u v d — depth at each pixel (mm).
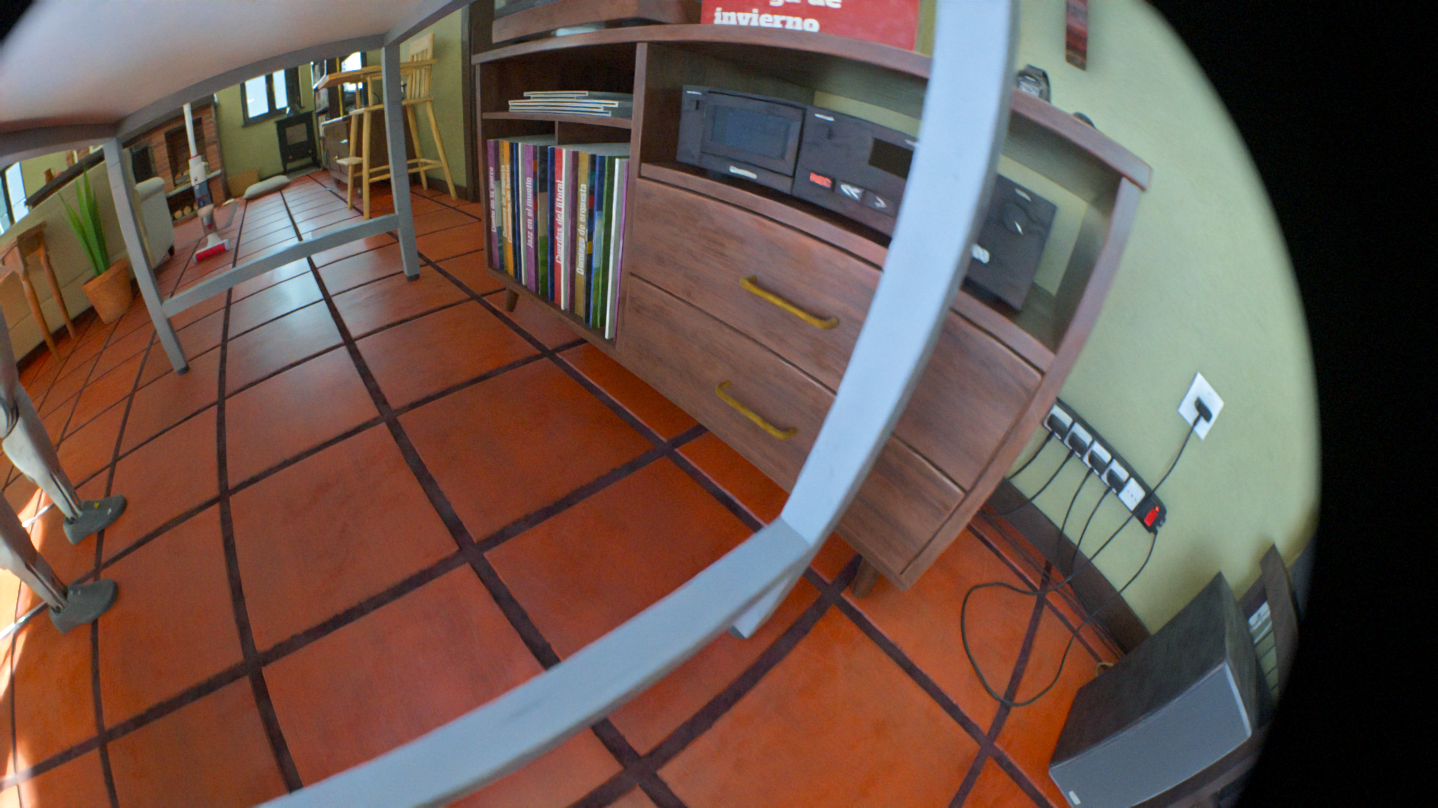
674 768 426
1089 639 462
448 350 974
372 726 435
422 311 1111
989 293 292
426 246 1490
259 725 405
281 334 1054
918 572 441
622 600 577
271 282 1351
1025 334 257
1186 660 153
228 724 394
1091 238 216
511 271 978
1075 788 260
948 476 376
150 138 2331
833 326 409
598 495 699
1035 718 394
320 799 210
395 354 964
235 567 563
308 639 504
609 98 635
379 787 225
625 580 598
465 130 1712
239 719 403
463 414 821
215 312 1219
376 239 1598
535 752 269
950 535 391
